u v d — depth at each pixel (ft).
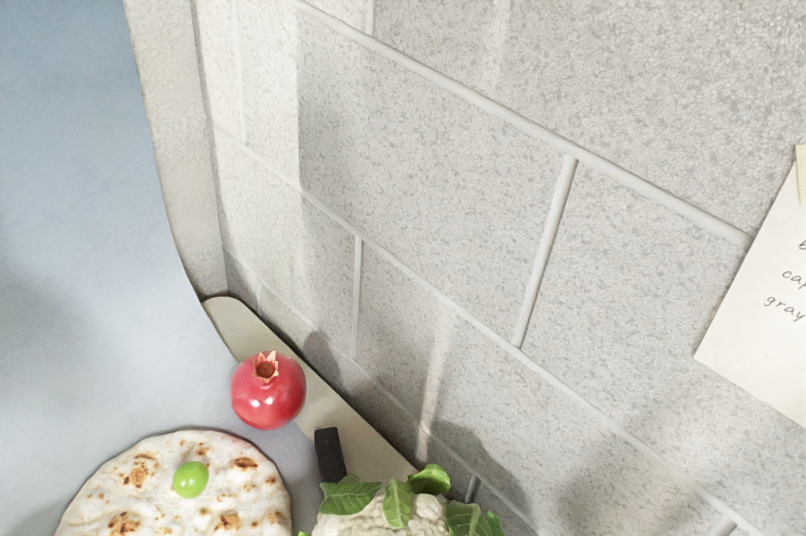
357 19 1.750
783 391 1.299
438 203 1.834
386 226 2.065
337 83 1.932
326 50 1.903
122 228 2.542
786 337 1.249
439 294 2.033
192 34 2.433
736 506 1.528
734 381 1.370
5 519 2.235
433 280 2.008
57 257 2.403
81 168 2.290
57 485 2.339
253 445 2.537
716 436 1.483
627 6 1.206
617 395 1.652
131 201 2.508
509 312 1.815
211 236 3.042
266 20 2.056
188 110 2.593
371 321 2.395
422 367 2.275
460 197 1.758
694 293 1.364
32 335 2.434
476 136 1.620
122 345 2.637
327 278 2.497
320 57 1.938
